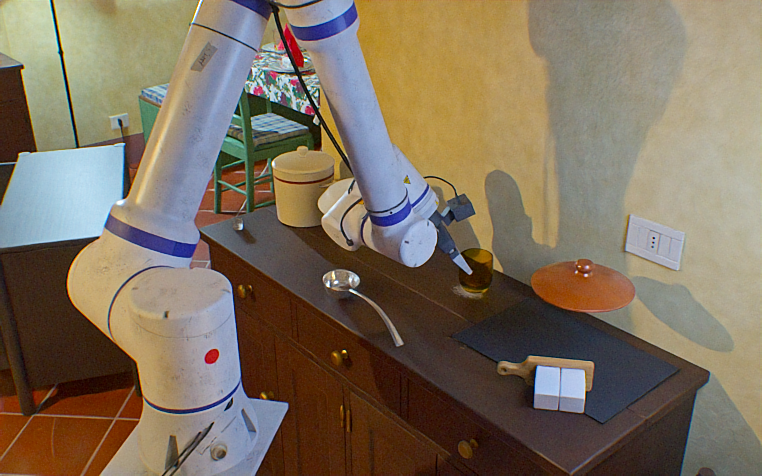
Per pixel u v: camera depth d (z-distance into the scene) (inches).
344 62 52.21
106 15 190.08
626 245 63.88
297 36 51.31
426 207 67.76
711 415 62.66
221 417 49.72
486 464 59.26
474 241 78.18
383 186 58.50
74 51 187.93
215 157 53.95
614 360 62.53
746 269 56.87
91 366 113.64
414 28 76.16
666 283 62.40
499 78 69.69
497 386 59.85
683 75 56.37
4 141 167.11
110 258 51.88
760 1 50.89
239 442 50.73
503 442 56.98
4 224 110.05
